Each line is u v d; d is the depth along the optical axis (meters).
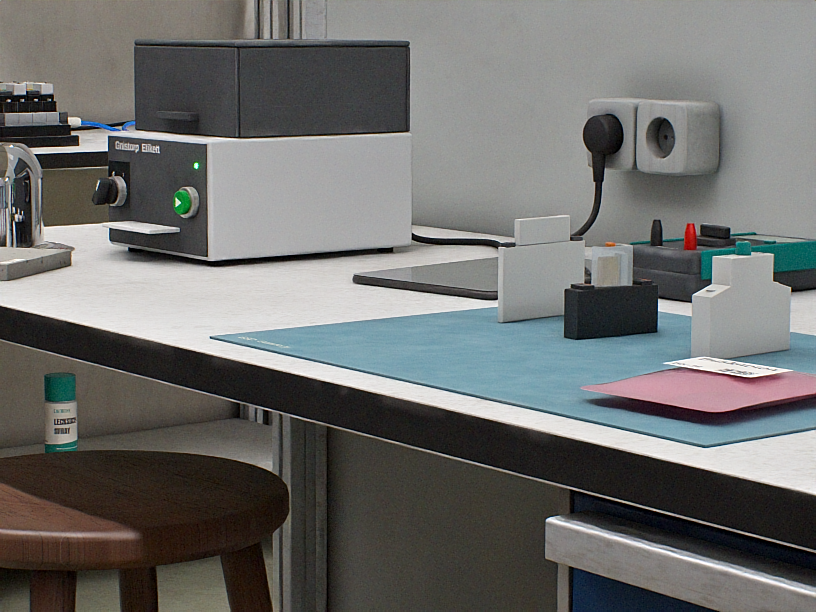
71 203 4.594
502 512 2.341
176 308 1.704
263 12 4.703
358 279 1.863
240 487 1.791
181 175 2.006
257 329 1.589
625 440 1.172
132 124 4.298
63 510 1.711
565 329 1.538
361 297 1.776
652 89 2.105
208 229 1.980
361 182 2.079
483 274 1.874
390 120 2.095
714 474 1.097
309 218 2.045
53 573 1.652
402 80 2.099
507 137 2.285
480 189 2.328
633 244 1.810
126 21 4.629
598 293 1.534
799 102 1.954
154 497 1.760
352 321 1.620
